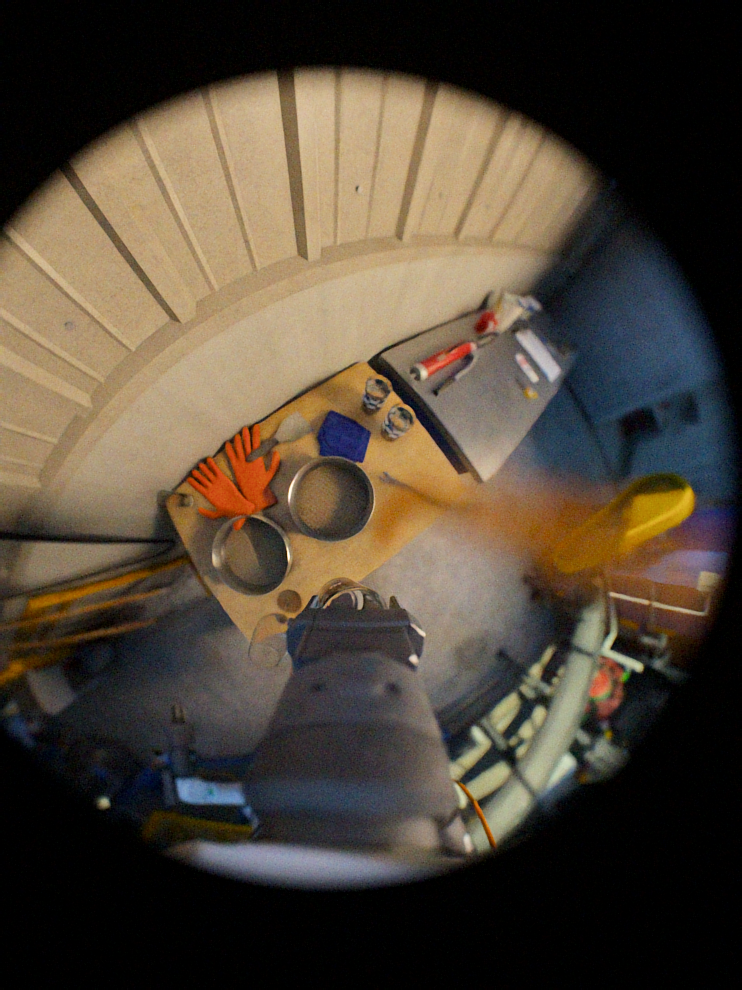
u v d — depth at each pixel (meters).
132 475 0.369
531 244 0.305
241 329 0.283
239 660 1.181
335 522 0.514
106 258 0.074
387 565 1.309
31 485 0.151
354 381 0.576
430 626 1.228
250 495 0.513
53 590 0.333
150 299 0.153
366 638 0.121
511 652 1.141
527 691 0.921
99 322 0.123
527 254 0.344
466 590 1.266
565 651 1.070
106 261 0.077
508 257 0.362
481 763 0.806
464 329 0.637
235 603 0.479
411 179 0.119
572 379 1.493
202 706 1.068
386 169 0.103
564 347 0.613
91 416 0.194
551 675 1.025
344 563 0.498
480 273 0.420
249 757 0.873
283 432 0.543
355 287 0.324
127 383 0.206
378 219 0.195
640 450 1.116
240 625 0.468
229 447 0.533
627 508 0.597
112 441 0.264
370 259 0.258
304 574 0.494
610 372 0.962
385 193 0.146
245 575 0.492
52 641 0.320
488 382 0.596
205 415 0.408
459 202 0.167
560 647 1.081
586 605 0.735
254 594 0.438
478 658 1.155
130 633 1.065
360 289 0.335
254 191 0.100
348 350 0.528
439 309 0.549
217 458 0.541
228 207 0.106
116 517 0.423
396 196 0.153
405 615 0.144
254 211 0.125
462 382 0.592
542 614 1.188
